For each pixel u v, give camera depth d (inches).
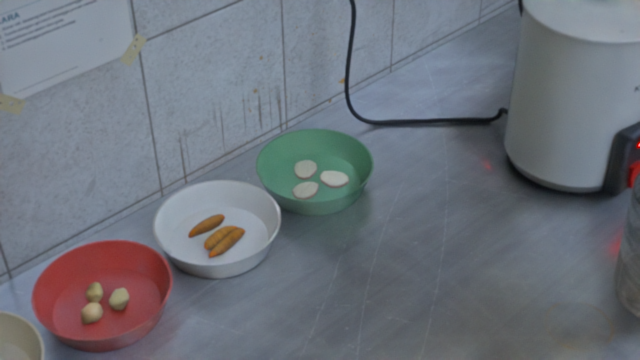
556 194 41.43
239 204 40.61
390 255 38.38
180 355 34.21
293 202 39.66
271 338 34.83
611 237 39.13
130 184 40.44
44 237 38.34
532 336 34.78
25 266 38.35
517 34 52.89
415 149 44.22
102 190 39.42
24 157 35.68
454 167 43.08
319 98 47.14
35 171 36.38
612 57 36.30
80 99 36.28
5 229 36.68
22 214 36.93
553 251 38.48
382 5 47.21
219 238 38.52
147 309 35.86
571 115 38.40
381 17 47.63
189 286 37.06
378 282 37.13
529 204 40.90
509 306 36.02
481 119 45.80
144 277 37.27
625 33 36.03
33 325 33.80
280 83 44.41
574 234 39.30
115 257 37.65
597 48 36.14
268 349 34.40
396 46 49.79
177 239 39.06
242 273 37.62
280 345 34.55
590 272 37.47
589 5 37.38
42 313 35.00
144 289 36.73
